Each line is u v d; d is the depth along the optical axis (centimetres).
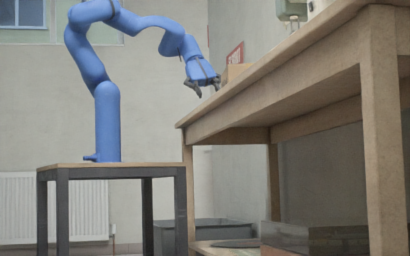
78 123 535.7
